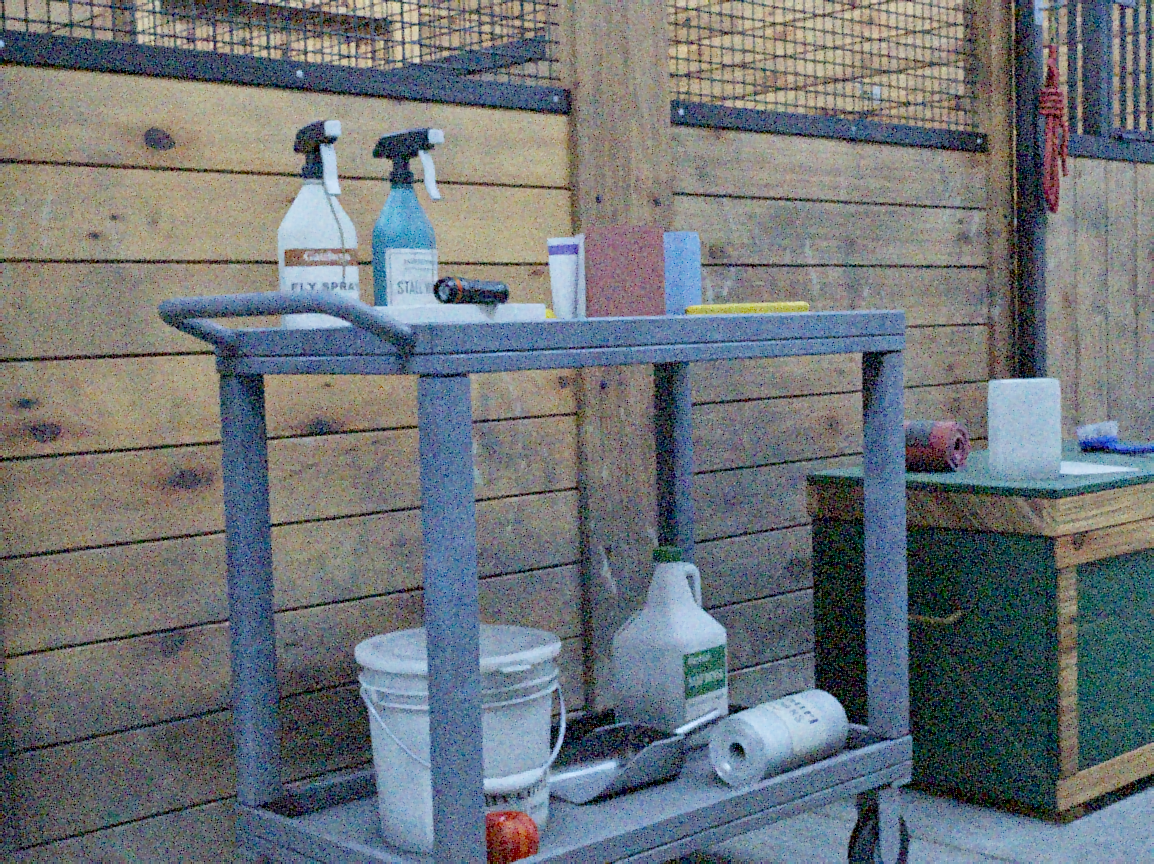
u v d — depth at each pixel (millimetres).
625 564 2968
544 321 1829
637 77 2954
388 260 2105
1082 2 3952
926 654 2763
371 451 2597
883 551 2296
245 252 2429
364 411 2586
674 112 3042
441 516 1746
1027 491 2591
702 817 2033
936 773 2767
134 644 2323
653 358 1950
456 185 2702
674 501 2589
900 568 2308
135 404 2314
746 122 3182
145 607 2333
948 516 2703
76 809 2269
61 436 2239
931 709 2763
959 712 2722
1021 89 3751
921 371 3617
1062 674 2580
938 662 2746
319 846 1959
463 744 1768
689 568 2499
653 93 2983
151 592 2338
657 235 2268
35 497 2216
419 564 2669
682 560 2600
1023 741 2636
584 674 2933
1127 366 4075
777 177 3261
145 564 2331
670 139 3018
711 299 3138
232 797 2447
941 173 3648
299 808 2154
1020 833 2586
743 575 3224
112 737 2304
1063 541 2570
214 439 2403
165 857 2366
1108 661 2694
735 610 3212
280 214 2468
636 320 1929
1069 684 2595
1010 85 3792
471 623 1771
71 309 2243
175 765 2373
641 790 2224
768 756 2193
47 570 2230
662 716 2410
